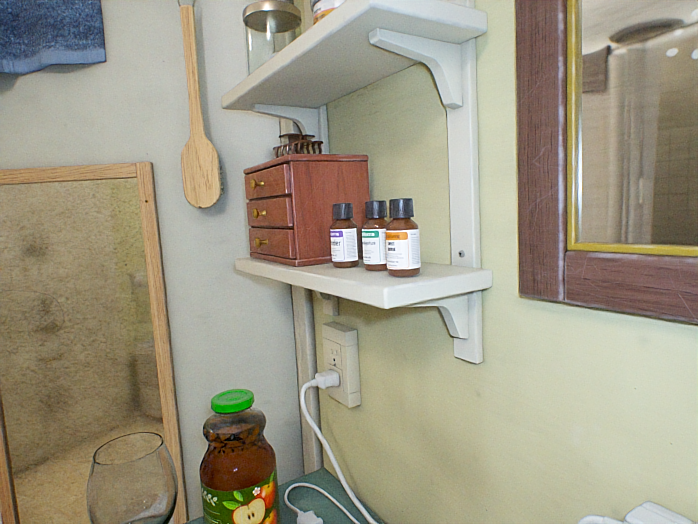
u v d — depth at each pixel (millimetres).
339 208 485
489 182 436
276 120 799
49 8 745
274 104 631
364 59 460
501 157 422
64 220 804
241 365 847
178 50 782
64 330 826
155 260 809
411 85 514
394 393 605
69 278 815
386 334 606
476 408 483
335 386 681
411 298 376
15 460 851
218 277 828
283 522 641
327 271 473
